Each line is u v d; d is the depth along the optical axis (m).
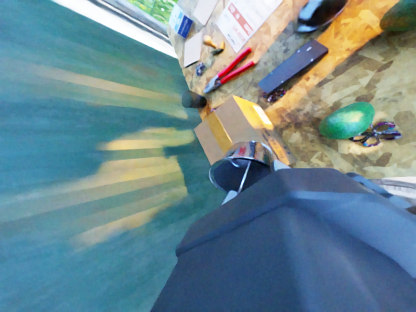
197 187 0.622
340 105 0.286
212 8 0.484
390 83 0.236
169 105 0.707
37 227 0.307
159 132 0.607
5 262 0.269
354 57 0.261
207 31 0.522
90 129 0.446
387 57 0.234
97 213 0.380
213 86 0.519
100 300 0.323
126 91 0.578
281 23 0.340
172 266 0.434
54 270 0.295
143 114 0.578
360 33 0.251
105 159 0.438
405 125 0.231
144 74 0.680
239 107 0.311
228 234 0.053
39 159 0.345
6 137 0.325
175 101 0.741
